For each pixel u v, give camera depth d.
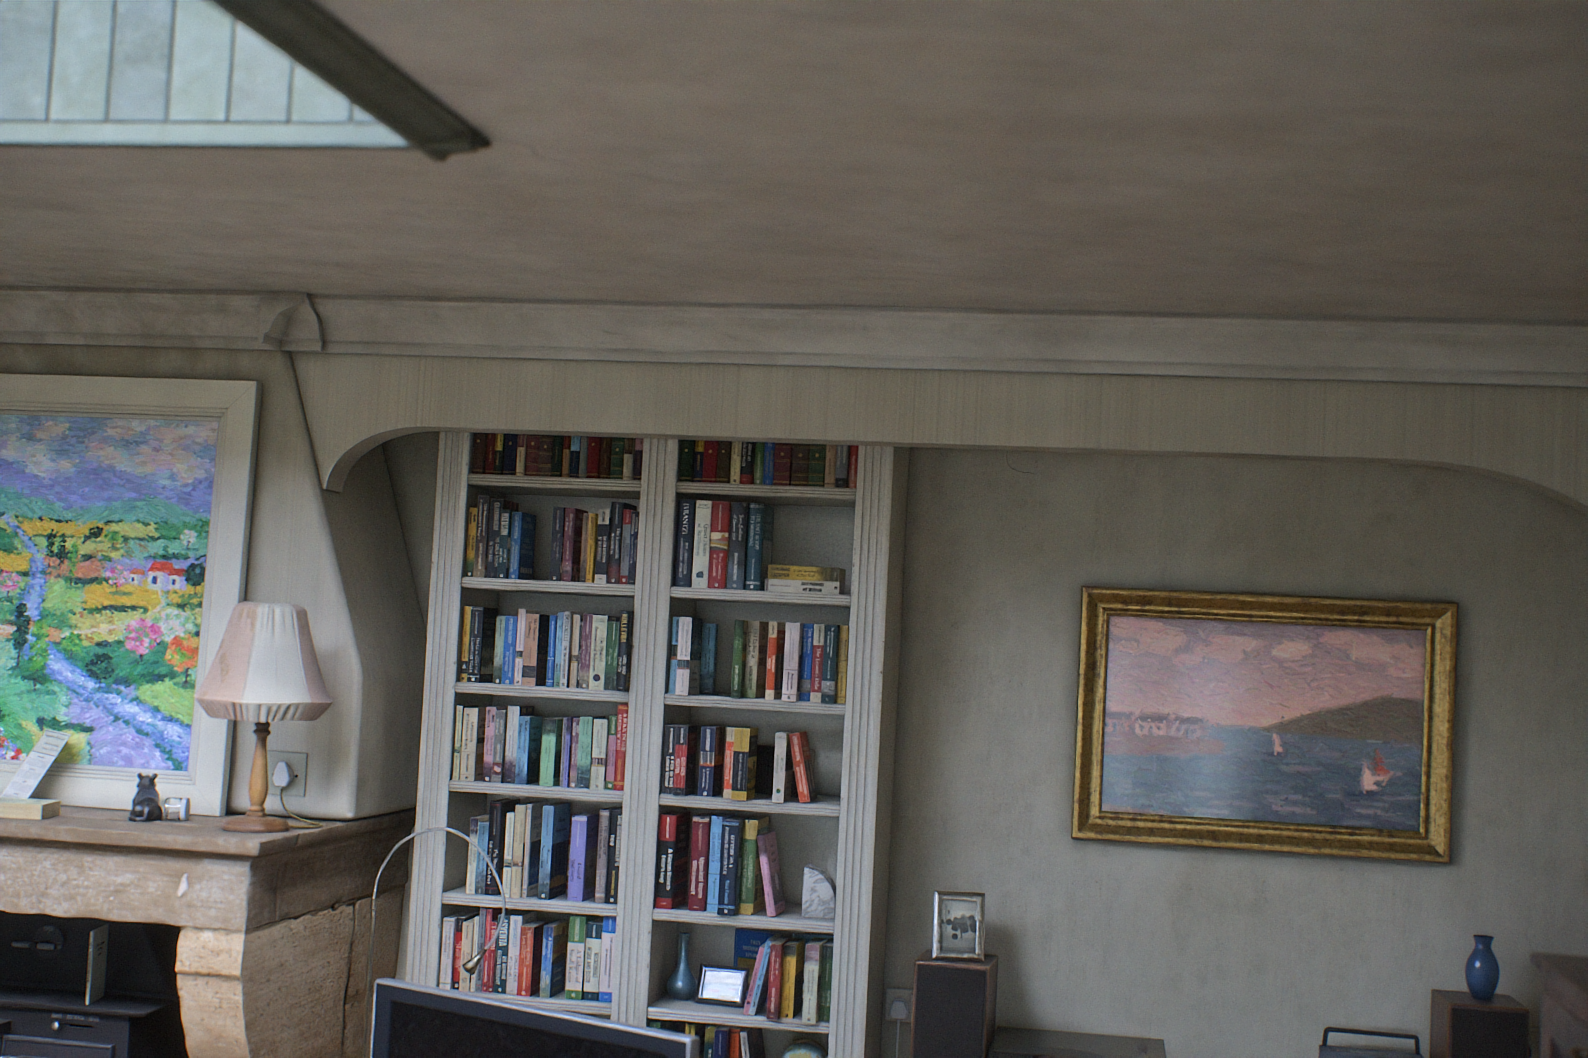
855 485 5.111
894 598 5.204
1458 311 4.451
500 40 2.779
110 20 3.388
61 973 5.234
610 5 2.600
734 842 5.057
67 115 3.390
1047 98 2.927
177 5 3.367
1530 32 2.518
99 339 5.209
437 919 5.190
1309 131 3.032
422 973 5.192
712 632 5.239
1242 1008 5.156
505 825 5.241
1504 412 4.632
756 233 3.998
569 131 3.263
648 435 5.021
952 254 4.107
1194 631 5.224
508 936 5.188
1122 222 3.726
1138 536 5.281
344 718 5.038
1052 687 5.294
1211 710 5.203
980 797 5.307
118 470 5.162
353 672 5.044
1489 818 5.083
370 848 5.283
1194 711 5.211
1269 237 3.790
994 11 2.544
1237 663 5.200
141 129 3.361
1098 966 5.226
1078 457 5.322
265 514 5.111
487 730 5.226
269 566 5.100
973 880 5.296
